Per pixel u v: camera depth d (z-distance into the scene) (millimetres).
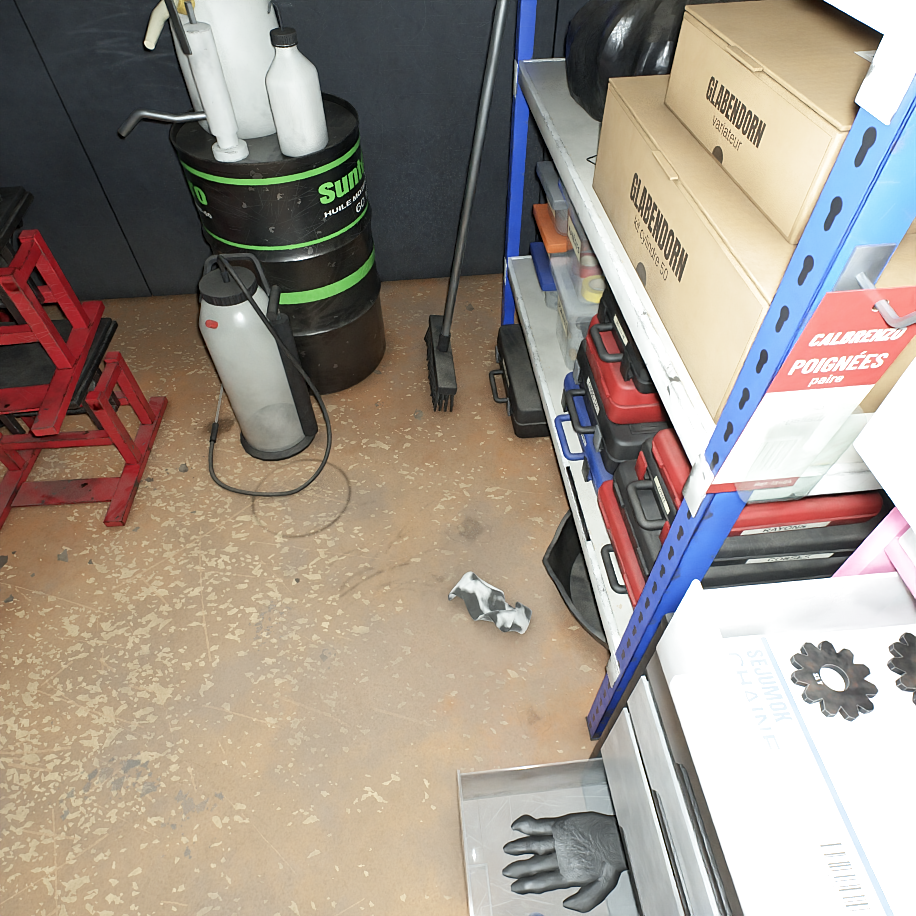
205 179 1231
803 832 335
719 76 606
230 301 1200
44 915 928
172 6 1013
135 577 1296
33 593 1275
